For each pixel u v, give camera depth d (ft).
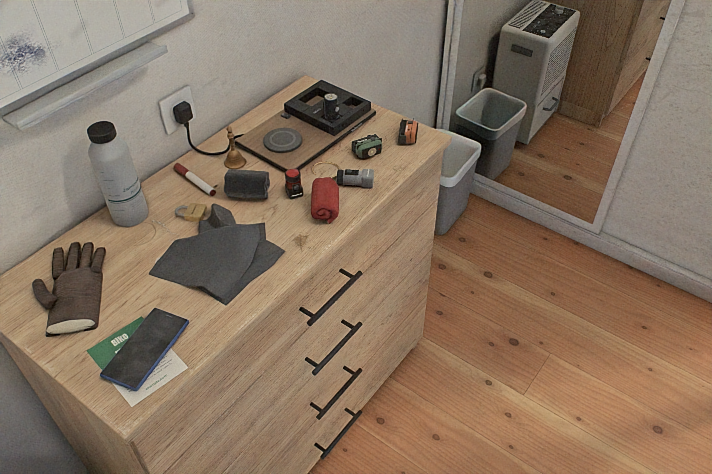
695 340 6.995
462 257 7.864
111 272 3.987
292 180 4.332
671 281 7.523
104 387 3.418
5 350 4.340
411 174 4.645
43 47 3.589
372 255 4.805
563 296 7.431
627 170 7.101
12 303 3.819
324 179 4.322
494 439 6.198
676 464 6.016
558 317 7.220
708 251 7.066
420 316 6.407
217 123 5.055
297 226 4.266
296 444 5.214
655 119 6.565
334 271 4.404
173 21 4.235
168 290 3.885
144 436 3.418
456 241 8.055
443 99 7.966
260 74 5.214
